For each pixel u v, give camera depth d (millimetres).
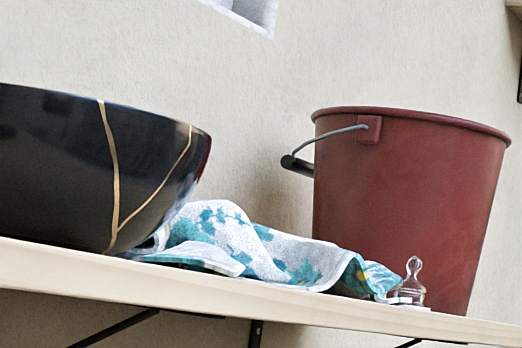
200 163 750
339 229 1203
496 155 1218
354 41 1497
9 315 992
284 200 1374
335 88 1462
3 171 670
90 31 1056
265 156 1331
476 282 1940
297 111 1385
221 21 1235
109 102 678
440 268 1183
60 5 1018
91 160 679
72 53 1037
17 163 669
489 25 1908
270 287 740
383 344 1642
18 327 1002
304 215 1418
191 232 917
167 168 714
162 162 709
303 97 1395
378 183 1182
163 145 705
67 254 571
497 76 1955
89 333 1086
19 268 542
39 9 995
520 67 2055
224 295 695
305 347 1446
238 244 917
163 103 1159
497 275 2028
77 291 579
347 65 1485
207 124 1227
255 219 1323
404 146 1176
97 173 684
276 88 1340
